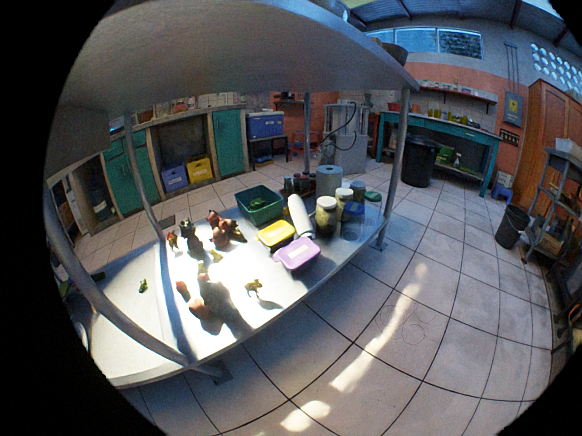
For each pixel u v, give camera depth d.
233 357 0.340
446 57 1.719
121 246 0.544
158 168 1.156
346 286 0.710
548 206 0.901
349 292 0.680
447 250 0.893
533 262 0.577
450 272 0.732
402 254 0.894
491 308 0.450
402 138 0.667
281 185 1.703
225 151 1.679
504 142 1.588
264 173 2.018
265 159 2.305
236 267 0.511
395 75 0.418
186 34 0.098
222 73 0.341
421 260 0.841
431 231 1.082
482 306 0.483
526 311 0.308
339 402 0.243
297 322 0.534
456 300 0.565
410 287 0.685
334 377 0.335
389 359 0.385
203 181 1.601
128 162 0.764
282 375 0.324
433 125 1.878
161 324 0.215
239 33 0.157
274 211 0.781
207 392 0.162
